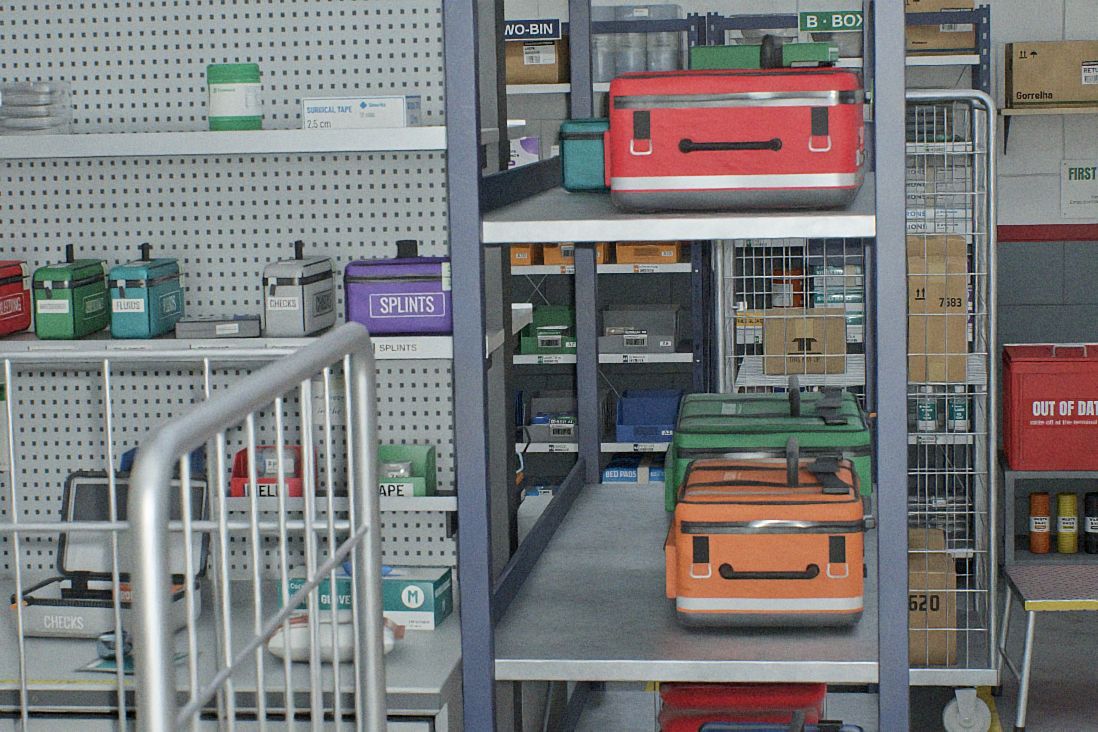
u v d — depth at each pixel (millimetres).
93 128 3923
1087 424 7819
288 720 1773
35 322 3759
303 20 3858
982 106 6158
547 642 3312
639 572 3771
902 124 3030
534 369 8509
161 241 3932
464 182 3109
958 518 8190
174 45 3890
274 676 3281
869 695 4585
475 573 3170
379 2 3839
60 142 3680
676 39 7923
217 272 3926
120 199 3932
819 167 3178
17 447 4005
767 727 3663
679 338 8216
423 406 3910
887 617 3109
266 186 3899
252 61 3877
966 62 7724
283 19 3862
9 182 3952
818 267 8042
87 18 3902
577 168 3830
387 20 3841
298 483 3827
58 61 3917
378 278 3707
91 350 2104
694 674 3192
